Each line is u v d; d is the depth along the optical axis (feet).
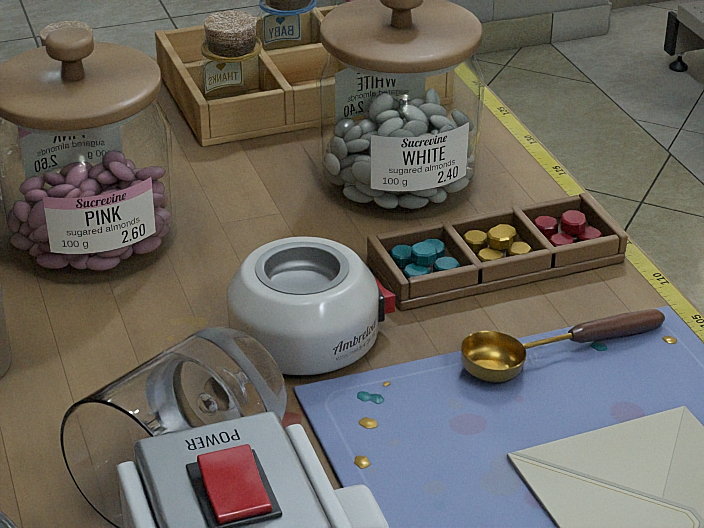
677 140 9.680
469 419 2.656
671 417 2.644
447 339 2.882
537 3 10.765
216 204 3.318
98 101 2.871
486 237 3.096
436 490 2.496
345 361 2.763
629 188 9.150
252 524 1.979
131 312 2.960
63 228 2.954
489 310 2.966
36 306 2.978
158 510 2.008
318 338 2.705
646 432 2.608
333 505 2.034
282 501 2.017
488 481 2.515
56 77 2.961
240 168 3.457
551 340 2.793
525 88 10.327
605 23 11.035
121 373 2.790
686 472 2.518
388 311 2.877
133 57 3.040
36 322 2.931
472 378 2.758
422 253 2.990
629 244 3.173
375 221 3.255
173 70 3.696
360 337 2.761
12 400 2.721
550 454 2.559
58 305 2.981
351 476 2.526
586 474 2.514
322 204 3.317
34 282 3.052
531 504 2.466
